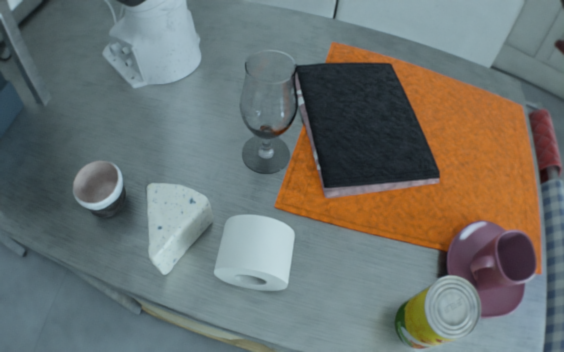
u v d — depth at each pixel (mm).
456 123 637
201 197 460
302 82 647
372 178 544
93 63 687
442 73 717
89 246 485
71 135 587
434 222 526
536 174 591
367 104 624
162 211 447
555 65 1930
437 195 552
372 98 632
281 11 797
